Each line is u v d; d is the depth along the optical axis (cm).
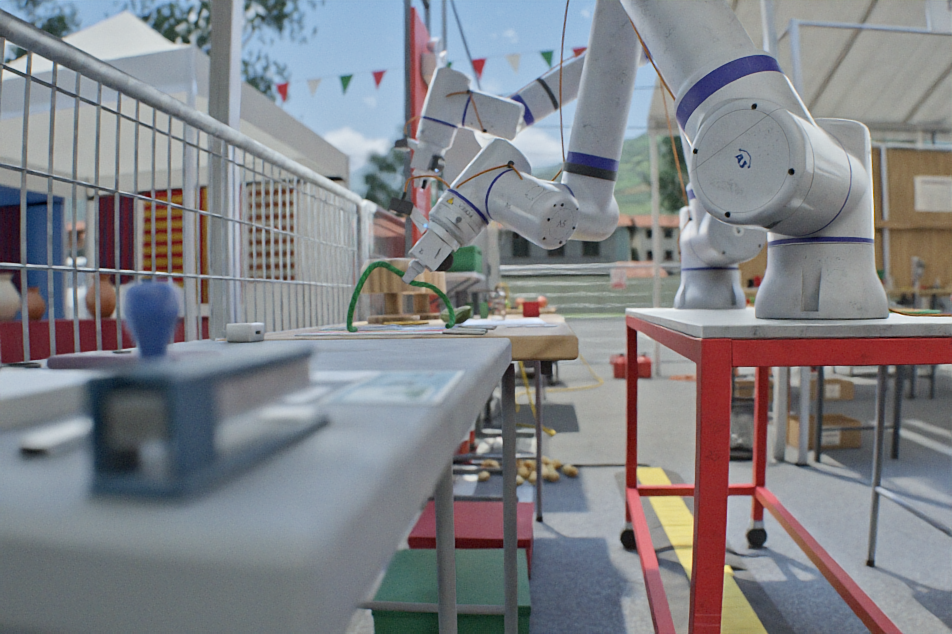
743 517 237.8
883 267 543.5
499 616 145.7
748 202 77.2
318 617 15.5
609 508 256.7
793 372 696.9
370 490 20.7
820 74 603.9
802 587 174.1
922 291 488.4
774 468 305.1
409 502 25.9
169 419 17.2
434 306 301.0
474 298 393.8
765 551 203.1
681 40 84.8
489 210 117.3
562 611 169.5
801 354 75.0
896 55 559.3
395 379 46.3
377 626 146.9
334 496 18.7
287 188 162.5
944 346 72.4
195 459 18.2
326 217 192.5
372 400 36.4
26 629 15.9
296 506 17.4
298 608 15.1
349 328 115.4
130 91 94.3
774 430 320.6
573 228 113.0
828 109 661.4
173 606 15.3
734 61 79.6
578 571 195.9
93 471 17.6
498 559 173.7
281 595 15.0
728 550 203.5
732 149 78.2
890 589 166.5
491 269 349.7
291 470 21.3
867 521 222.8
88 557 15.4
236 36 210.5
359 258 226.4
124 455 19.0
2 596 15.8
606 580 188.4
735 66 79.5
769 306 93.5
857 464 302.7
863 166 88.1
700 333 77.0
